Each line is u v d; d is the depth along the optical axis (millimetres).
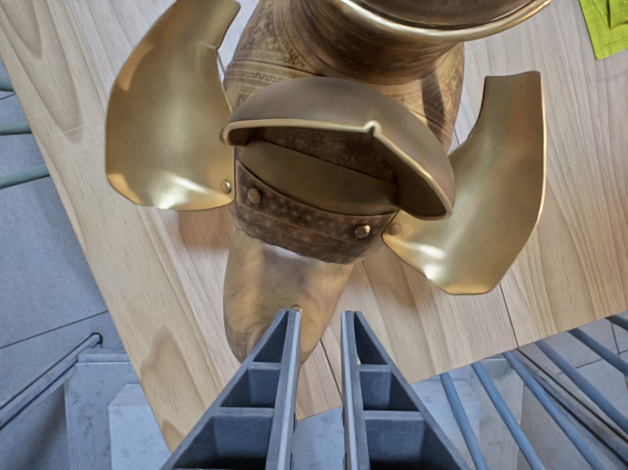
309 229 247
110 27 375
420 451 79
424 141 114
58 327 1175
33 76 378
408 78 227
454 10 132
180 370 418
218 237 402
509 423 572
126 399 972
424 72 232
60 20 373
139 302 408
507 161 254
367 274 412
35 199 1127
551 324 425
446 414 974
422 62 202
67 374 999
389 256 410
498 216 260
